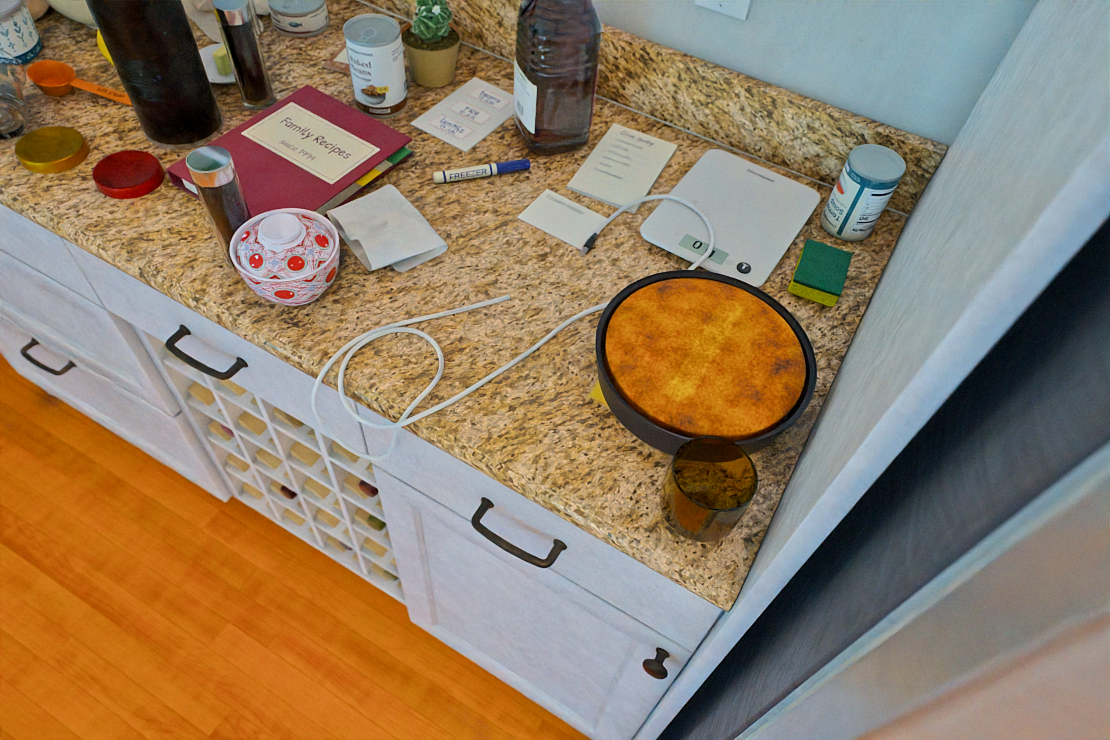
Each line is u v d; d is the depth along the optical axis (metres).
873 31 0.913
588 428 0.791
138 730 1.422
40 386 1.724
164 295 0.937
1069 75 0.401
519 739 1.448
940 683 0.288
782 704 0.553
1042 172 0.340
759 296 0.858
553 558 0.822
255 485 1.472
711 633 0.781
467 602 1.202
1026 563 0.268
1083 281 0.359
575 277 0.921
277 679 1.486
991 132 0.603
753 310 0.835
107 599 1.560
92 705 1.443
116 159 0.974
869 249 0.982
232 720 1.440
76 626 1.526
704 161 1.042
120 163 0.970
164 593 1.573
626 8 1.053
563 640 1.083
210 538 1.648
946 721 0.285
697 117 1.086
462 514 0.930
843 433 0.545
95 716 1.432
